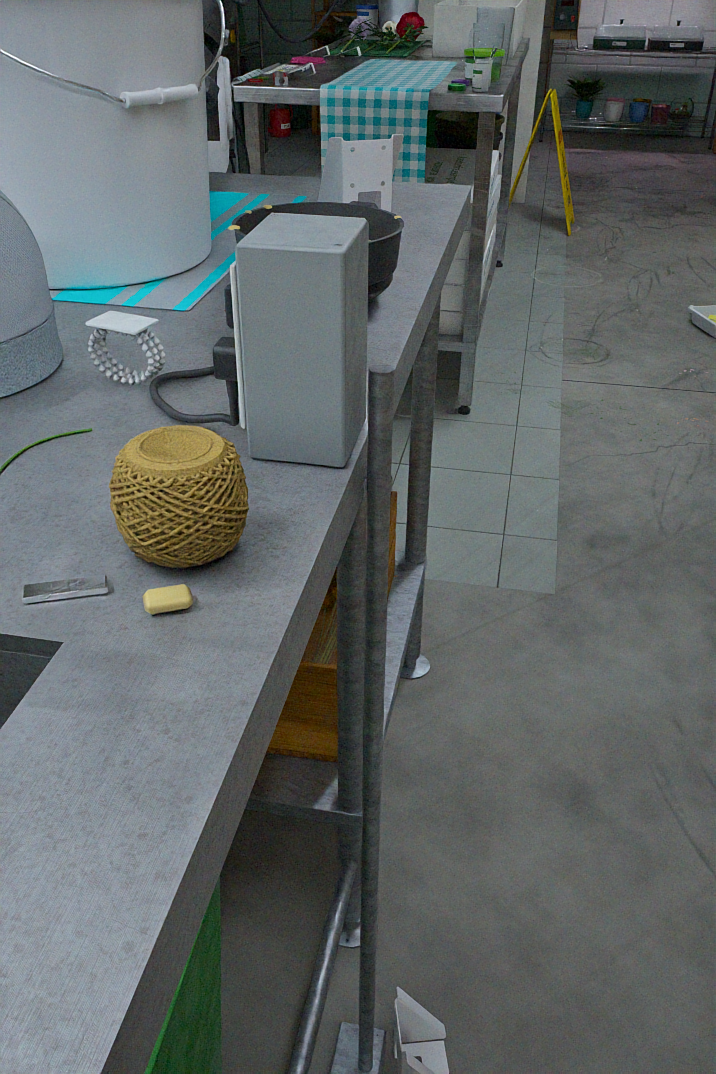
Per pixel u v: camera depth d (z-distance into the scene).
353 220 0.610
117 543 0.555
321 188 1.179
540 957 1.306
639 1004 1.250
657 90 6.627
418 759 1.617
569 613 1.971
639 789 1.565
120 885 0.356
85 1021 0.311
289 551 0.550
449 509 2.326
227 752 0.414
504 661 1.839
